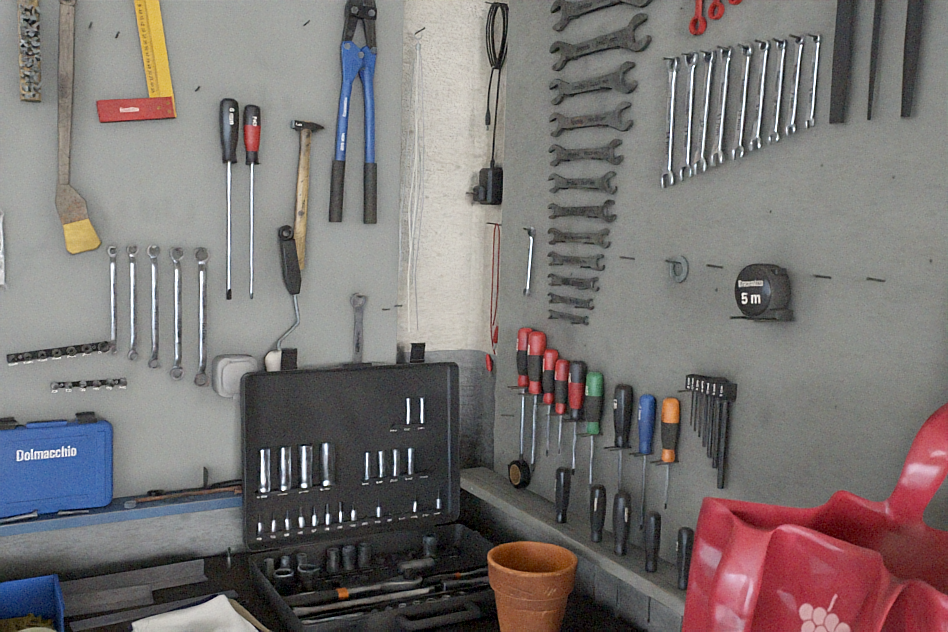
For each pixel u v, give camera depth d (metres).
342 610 1.530
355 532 1.779
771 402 1.247
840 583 0.770
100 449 1.597
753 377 1.274
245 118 1.688
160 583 1.642
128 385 1.662
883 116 1.088
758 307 1.207
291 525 1.739
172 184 1.661
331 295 1.824
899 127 1.070
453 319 1.993
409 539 1.812
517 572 1.380
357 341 1.850
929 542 0.914
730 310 1.309
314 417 1.754
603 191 1.549
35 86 1.511
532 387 1.719
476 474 1.884
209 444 1.741
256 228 1.740
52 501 1.570
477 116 1.967
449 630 1.495
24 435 1.541
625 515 1.442
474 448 2.039
